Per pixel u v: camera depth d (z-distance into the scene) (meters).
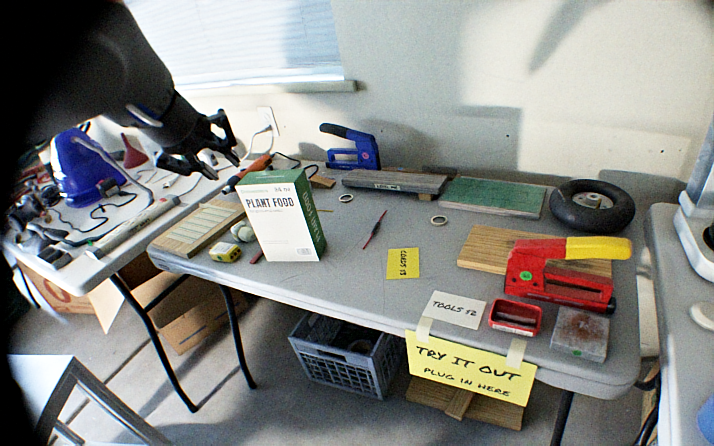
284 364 1.505
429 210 0.944
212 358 1.558
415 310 0.674
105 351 1.631
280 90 1.169
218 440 1.258
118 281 1.029
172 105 0.426
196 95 1.327
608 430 1.167
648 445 1.043
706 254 0.652
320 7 1.003
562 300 0.644
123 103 0.362
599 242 0.550
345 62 1.045
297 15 1.040
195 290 1.478
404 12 0.891
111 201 1.216
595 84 0.829
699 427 0.445
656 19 0.686
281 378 1.452
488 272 0.737
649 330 1.229
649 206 0.962
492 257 0.744
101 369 1.544
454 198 0.941
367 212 0.964
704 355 0.536
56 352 1.643
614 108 0.845
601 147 0.919
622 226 0.779
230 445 1.241
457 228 0.869
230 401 1.384
